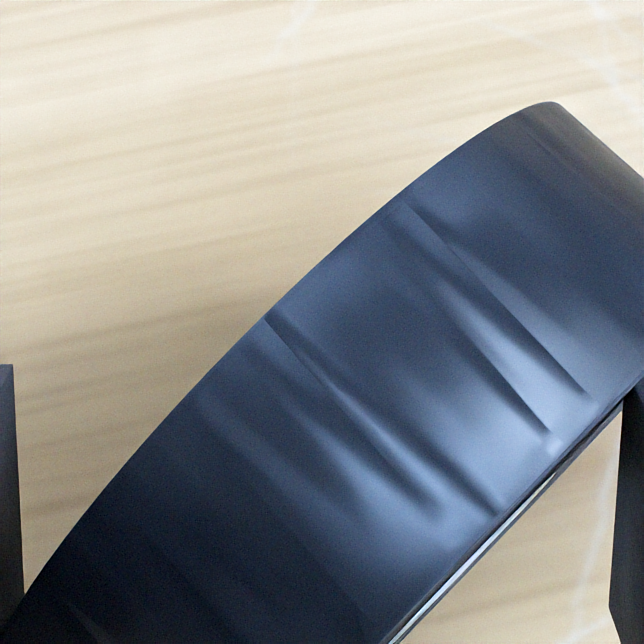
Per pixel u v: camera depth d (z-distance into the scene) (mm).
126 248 226
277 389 134
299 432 133
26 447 216
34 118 231
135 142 231
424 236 139
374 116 234
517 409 134
